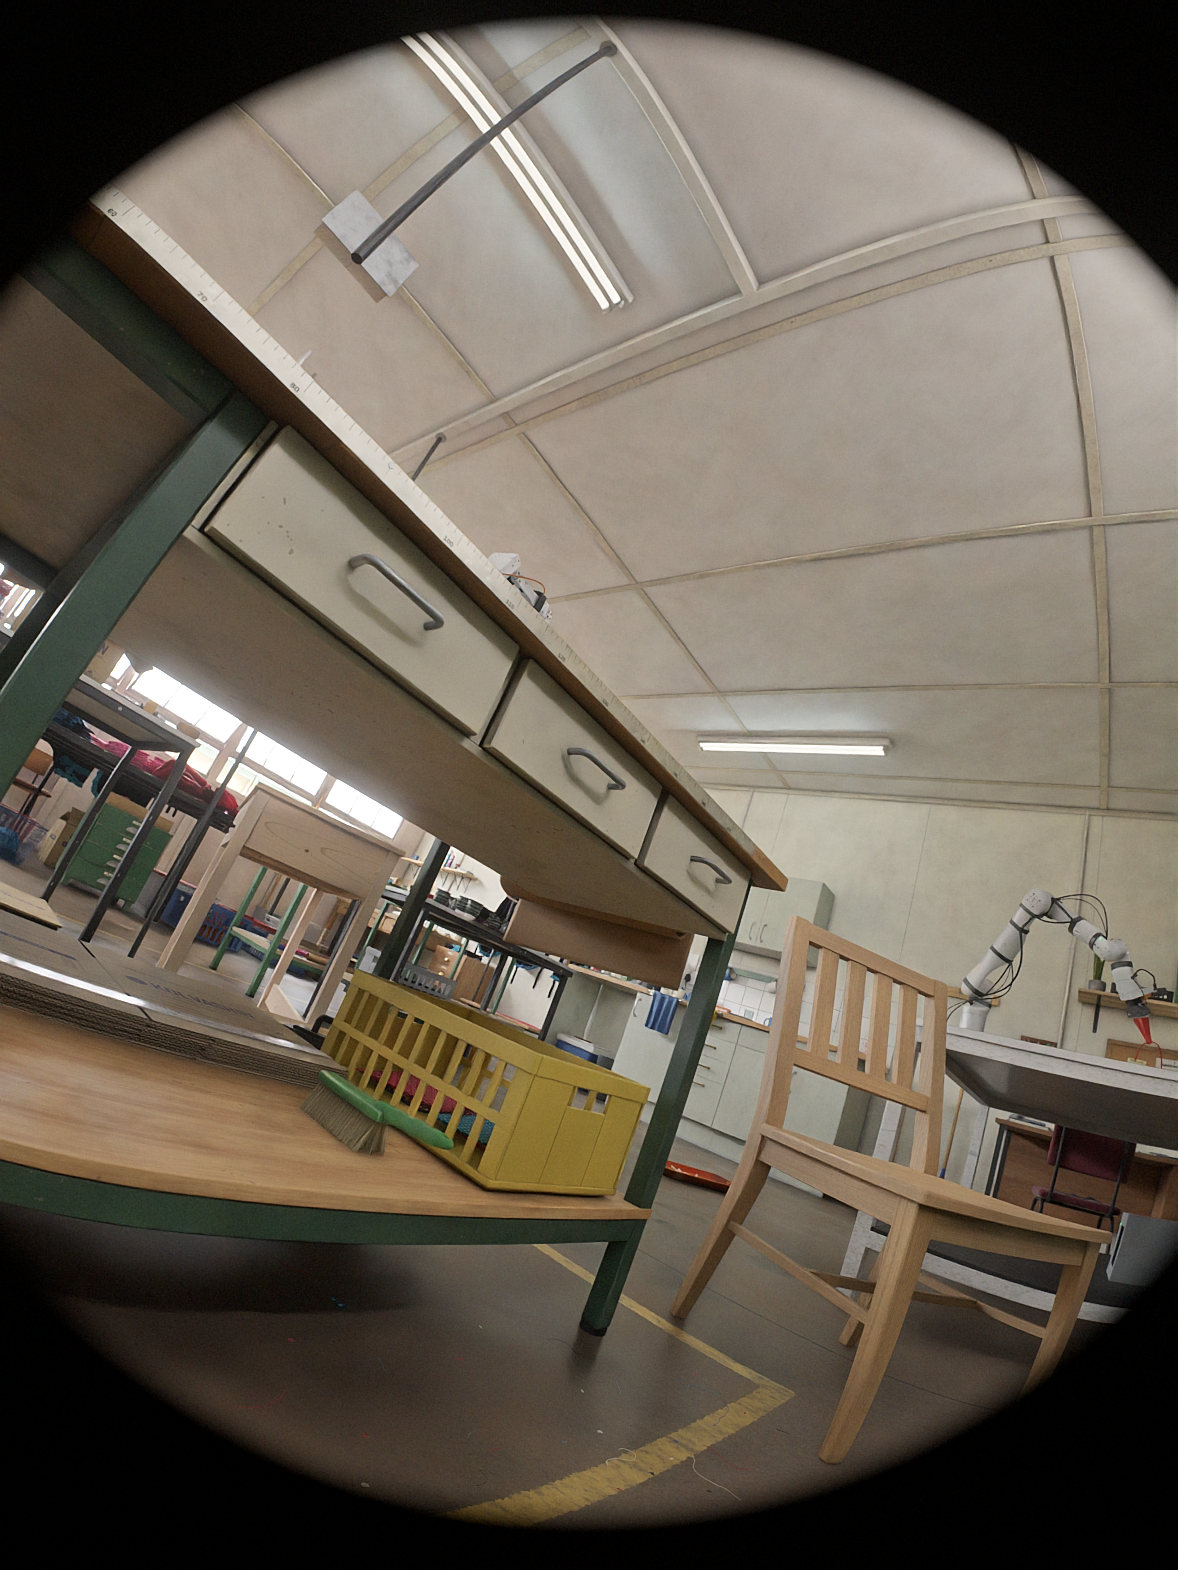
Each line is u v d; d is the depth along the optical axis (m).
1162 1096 1.432
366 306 2.841
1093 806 4.340
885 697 4.168
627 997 5.782
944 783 4.837
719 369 2.578
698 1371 0.997
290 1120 0.832
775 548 3.373
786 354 2.414
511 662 0.788
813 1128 3.927
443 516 0.664
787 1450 0.780
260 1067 0.973
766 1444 0.790
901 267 1.967
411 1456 0.556
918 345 2.185
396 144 2.099
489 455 3.491
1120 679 3.215
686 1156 3.619
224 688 0.913
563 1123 0.977
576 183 2.078
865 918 4.959
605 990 5.944
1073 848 4.336
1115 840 4.195
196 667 0.869
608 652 4.895
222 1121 0.716
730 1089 4.340
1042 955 4.136
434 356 2.997
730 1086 4.350
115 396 0.619
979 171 1.589
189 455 0.522
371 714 0.777
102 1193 0.486
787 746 5.044
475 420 3.227
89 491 0.833
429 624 0.685
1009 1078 2.262
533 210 2.215
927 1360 1.318
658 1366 0.974
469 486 3.776
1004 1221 0.903
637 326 2.527
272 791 1.929
